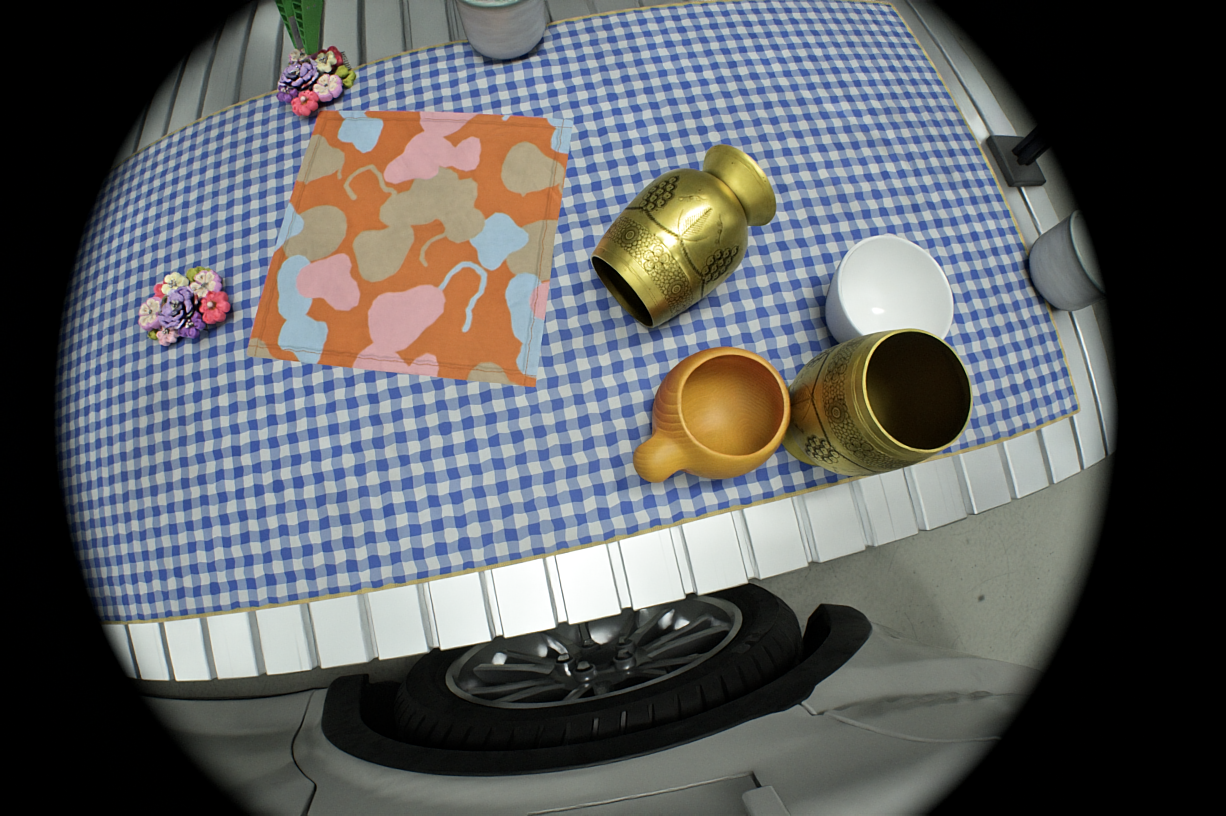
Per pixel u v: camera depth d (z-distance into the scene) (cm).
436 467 36.3
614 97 42.4
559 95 42.5
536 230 39.4
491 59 43.4
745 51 43.5
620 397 37.2
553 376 37.6
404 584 34.8
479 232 39.7
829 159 41.1
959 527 108.6
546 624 34.3
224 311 37.3
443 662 74.0
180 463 36.5
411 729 52.7
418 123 41.9
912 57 43.8
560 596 35.8
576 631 94.0
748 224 34.6
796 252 39.4
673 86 42.6
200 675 33.4
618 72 43.0
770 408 33.5
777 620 60.5
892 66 43.5
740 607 73.6
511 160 41.0
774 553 35.1
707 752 34.8
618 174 40.8
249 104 43.1
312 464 36.4
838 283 32.3
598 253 32.5
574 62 43.2
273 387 37.6
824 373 28.0
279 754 47.1
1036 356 37.7
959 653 47.6
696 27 44.1
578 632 93.9
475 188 40.6
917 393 30.3
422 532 35.5
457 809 33.1
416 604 34.6
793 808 25.9
